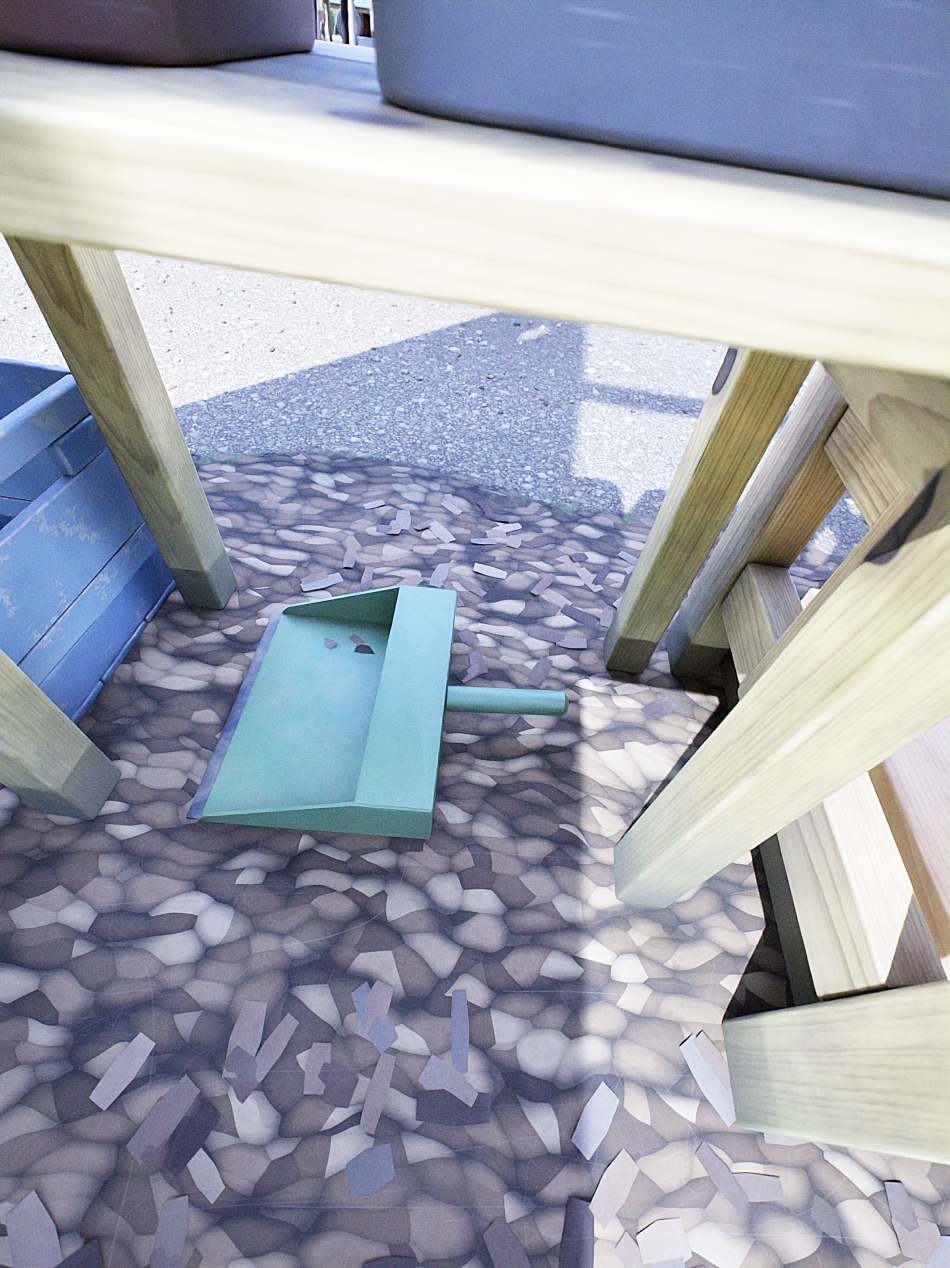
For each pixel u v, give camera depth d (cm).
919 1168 35.0
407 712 46.0
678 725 55.9
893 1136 23.7
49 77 11.4
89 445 45.7
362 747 50.3
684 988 40.4
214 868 42.5
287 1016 36.7
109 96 10.7
